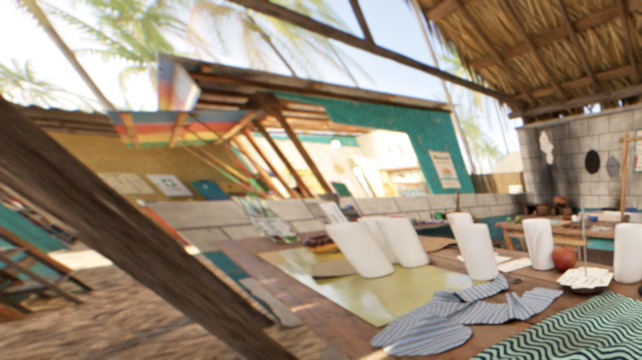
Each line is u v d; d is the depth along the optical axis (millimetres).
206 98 3091
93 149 5105
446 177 4440
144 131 2874
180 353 1803
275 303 1985
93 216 745
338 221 1082
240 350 1068
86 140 5029
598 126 3294
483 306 387
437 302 400
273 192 4768
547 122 3597
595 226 1859
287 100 3113
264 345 1119
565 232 1862
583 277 451
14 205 5054
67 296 2550
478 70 3479
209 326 981
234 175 6615
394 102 3546
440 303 377
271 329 2102
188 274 922
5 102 1209
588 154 3562
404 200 2777
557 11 2506
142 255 824
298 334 2016
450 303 374
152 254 842
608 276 462
